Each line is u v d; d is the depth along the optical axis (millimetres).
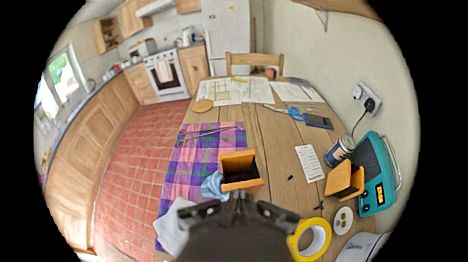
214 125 439
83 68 715
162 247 173
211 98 559
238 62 727
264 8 1069
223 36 1115
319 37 415
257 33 1464
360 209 141
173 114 1715
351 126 353
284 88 594
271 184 286
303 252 137
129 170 1117
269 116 452
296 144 358
